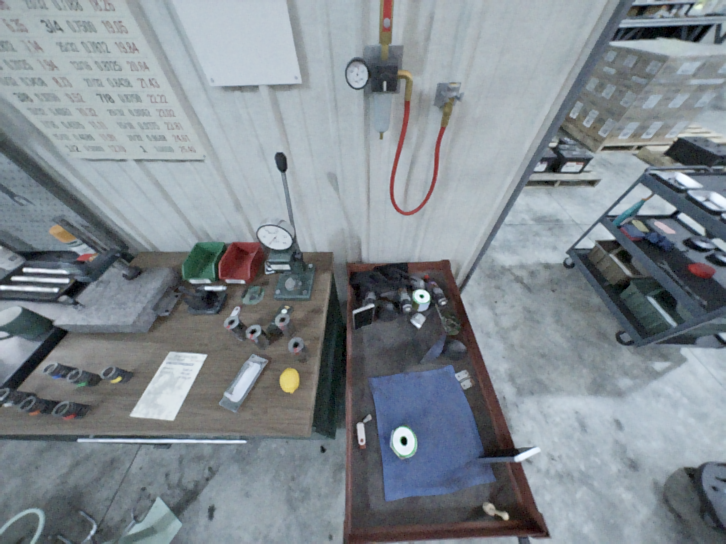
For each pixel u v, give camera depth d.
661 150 3.246
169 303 0.880
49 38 0.534
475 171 0.784
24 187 0.799
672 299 1.647
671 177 1.457
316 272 0.970
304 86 0.610
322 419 0.891
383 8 0.438
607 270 1.794
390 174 0.797
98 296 0.817
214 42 0.532
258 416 0.645
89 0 0.488
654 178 1.465
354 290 1.021
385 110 0.575
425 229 0.966
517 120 0.664
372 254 1.118
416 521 0.579
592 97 3.577
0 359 0.760
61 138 0.703
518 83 0.599
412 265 1.056
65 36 0.531
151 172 0.805
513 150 0.729
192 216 0.954
